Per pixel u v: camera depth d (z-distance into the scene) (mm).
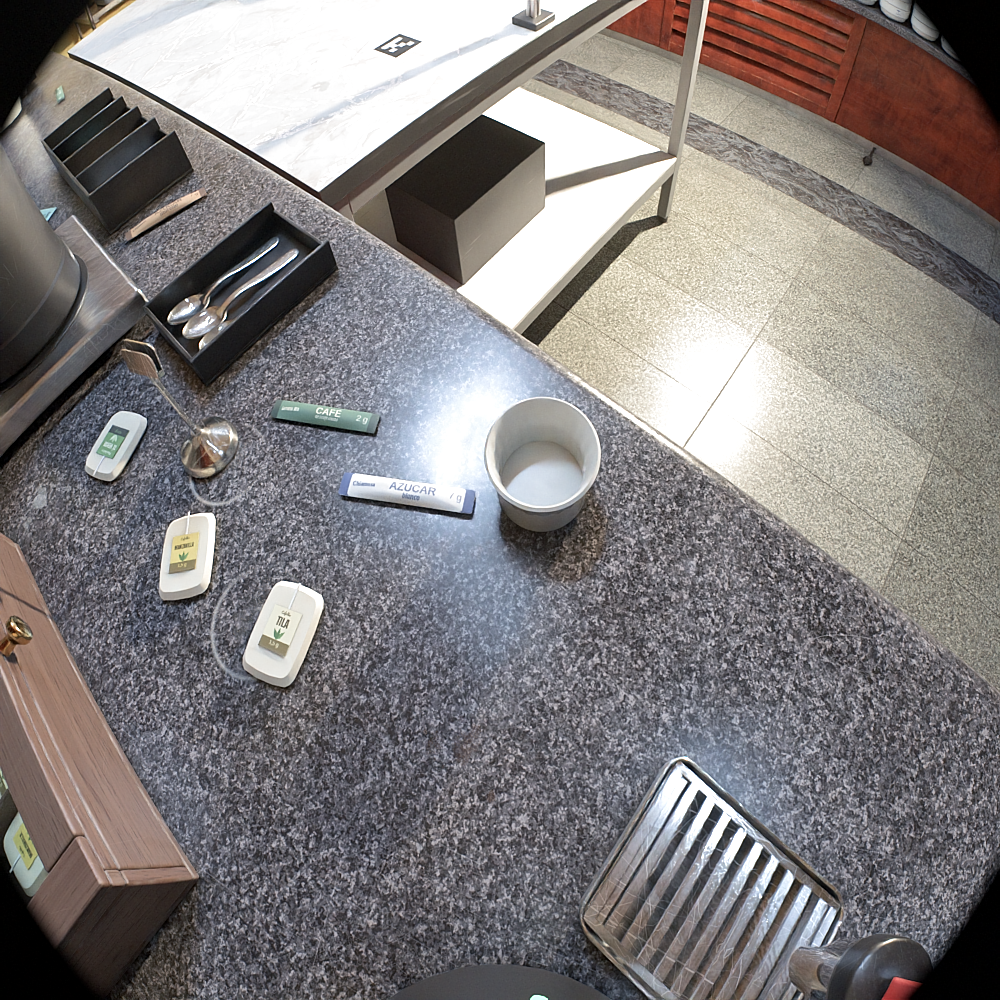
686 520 364
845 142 2015
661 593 343
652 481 378
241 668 340
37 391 424
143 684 338
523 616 343
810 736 299
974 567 1225
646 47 2387
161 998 256
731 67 2175
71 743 271
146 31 1108
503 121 1767
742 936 257
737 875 259
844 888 262
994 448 1365
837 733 298
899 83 1732
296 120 803
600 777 299
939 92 1632
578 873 279
